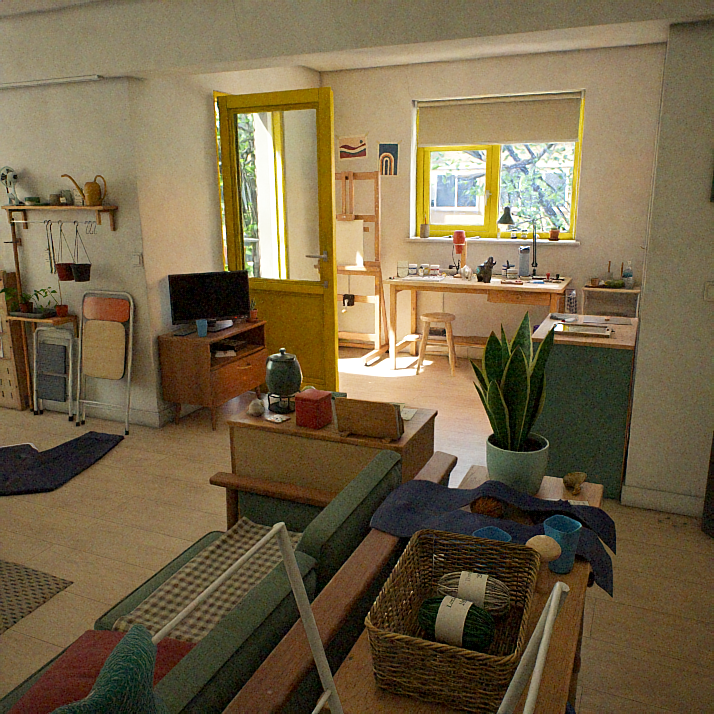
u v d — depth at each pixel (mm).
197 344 4055
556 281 5082
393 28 2996
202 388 4119
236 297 4334
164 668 1389
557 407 3252
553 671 1064
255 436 2214
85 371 4258
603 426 3185
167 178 4139
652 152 4958
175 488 3413
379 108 5705
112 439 4039
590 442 3228
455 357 5581
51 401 4608
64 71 3784
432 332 5747
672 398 2993
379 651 998
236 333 4274
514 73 5211
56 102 3997
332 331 4515
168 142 4118
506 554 1225
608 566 1458
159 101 4012
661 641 2238
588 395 3179
